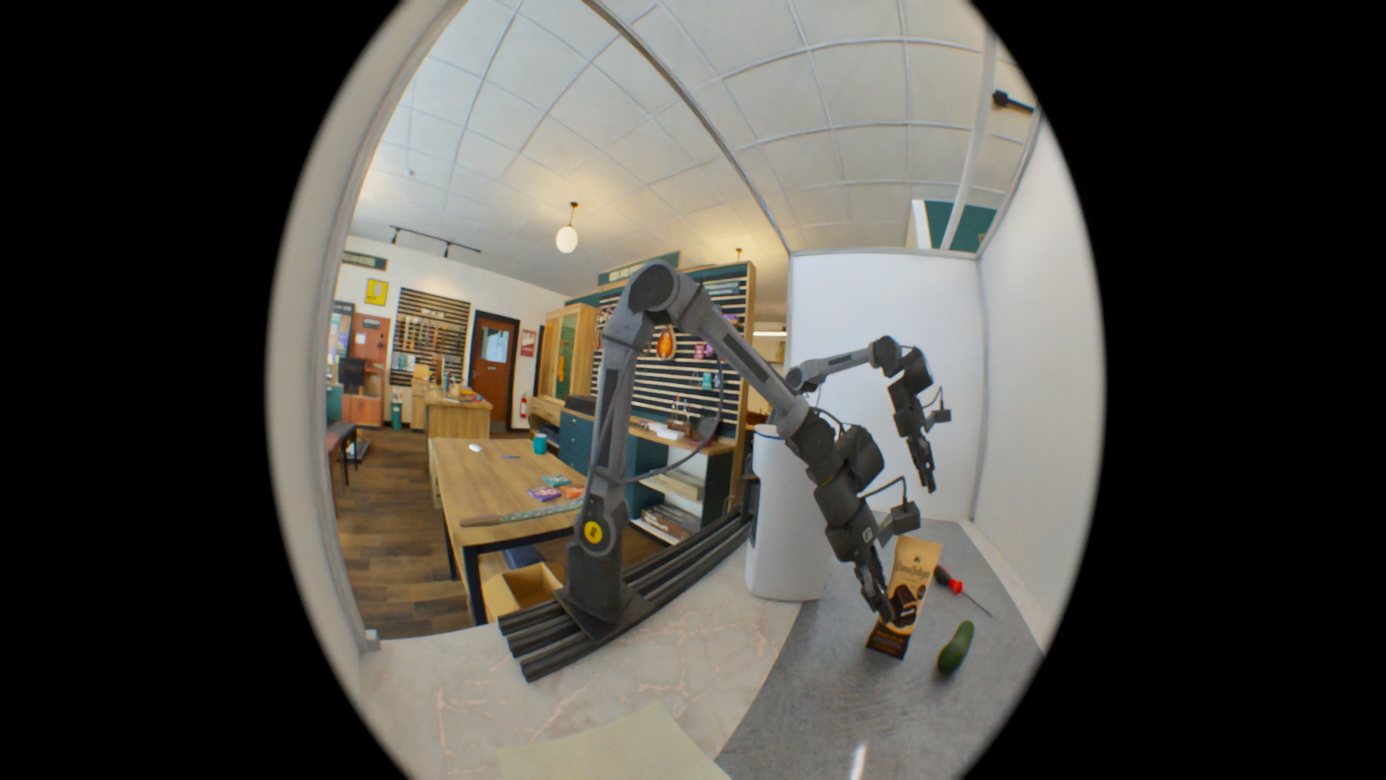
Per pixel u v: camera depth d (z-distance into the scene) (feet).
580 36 3.254
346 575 0.341
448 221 9.244
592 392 13.034
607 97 4.924
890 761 0.350
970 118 2.300
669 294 1.131
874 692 0.706
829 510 1.111
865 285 3.478
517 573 3.660
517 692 0.651
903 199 5.905
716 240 11.446
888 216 6.921
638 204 9.468
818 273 3.940
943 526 2.247
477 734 0.392
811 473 1.157
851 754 0.462
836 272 3.760
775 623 1.320
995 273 1.806
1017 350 1.419
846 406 3.602
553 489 3.551
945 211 5.022
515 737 0.466
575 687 0.785
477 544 2.206
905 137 3.982
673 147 6.594
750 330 8.710
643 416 10.938
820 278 3.919
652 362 10.746
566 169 7.450
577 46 3.472
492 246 12.529
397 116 2.933
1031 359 1.139
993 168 2.804
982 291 2.241
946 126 2.957
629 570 1.633
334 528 0.331
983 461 2.150
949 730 0.298
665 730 0.679
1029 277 1.051
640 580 1.541
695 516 9.099
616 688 0.837
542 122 5.403
